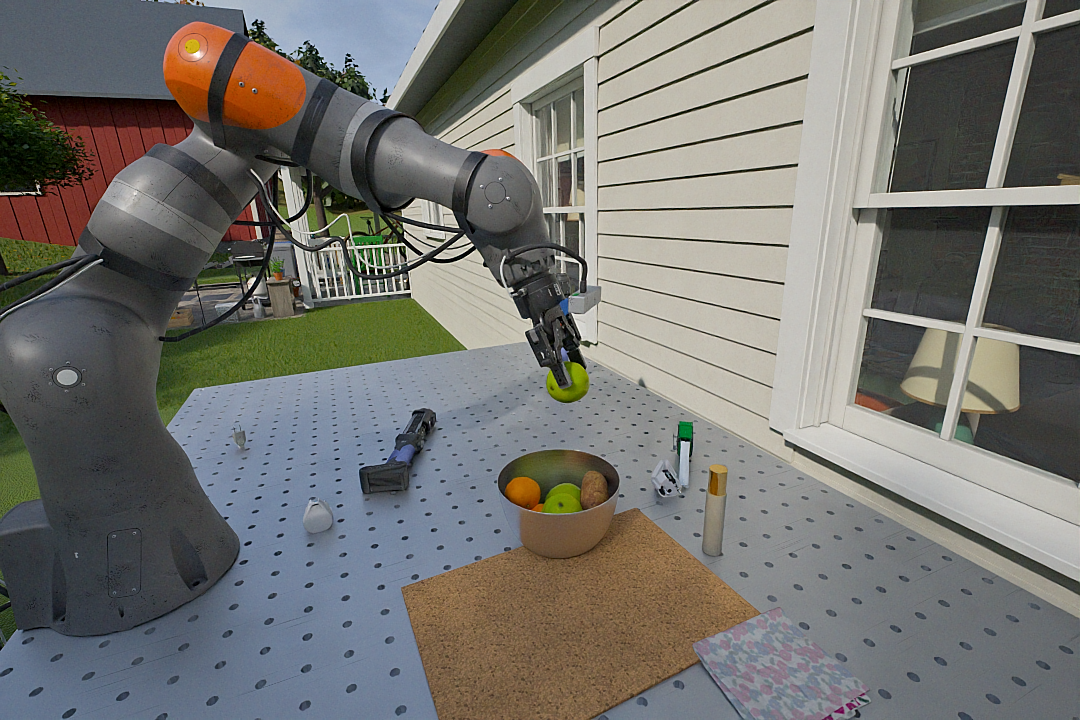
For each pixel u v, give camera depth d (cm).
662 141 173.3
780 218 133.3
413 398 146.9
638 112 183.8
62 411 58.4
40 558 66.9
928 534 109.8
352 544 82.7
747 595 68.8
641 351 205.3
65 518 64.6
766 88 131.8
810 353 130.0
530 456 88.4
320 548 82.0
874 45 109.0
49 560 66.8
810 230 122.7
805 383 132.8
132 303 69.3
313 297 869.7
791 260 129.1
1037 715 51.7
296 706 55.6
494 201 64.6
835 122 113.0
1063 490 94.0
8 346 56.7
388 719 53.8
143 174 62.6
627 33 182.7
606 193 213.3
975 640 60.6
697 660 58.9
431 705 55.1
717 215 154.7
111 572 66.4
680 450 104.6
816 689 54.8
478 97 355.5
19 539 65.8
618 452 110.1
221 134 67.1
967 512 98.3
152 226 63.0
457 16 287.8
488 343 424.7
